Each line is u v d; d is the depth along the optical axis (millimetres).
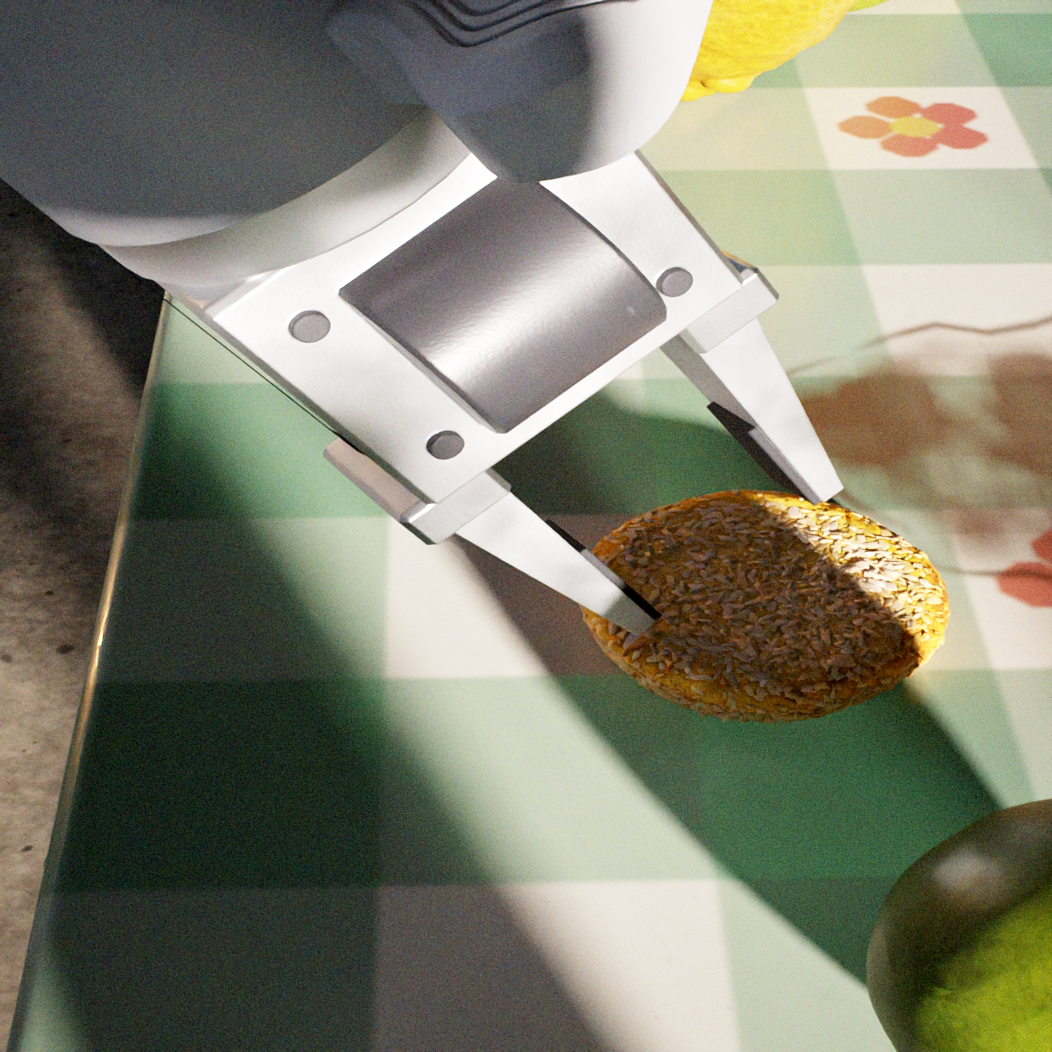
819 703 382
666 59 223
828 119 594
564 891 354
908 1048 289
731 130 588
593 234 274
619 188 290
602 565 367
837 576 404
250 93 241
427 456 305
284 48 239
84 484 1520
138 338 1683
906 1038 288
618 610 375
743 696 380
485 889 354
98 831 364
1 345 1672
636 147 223
